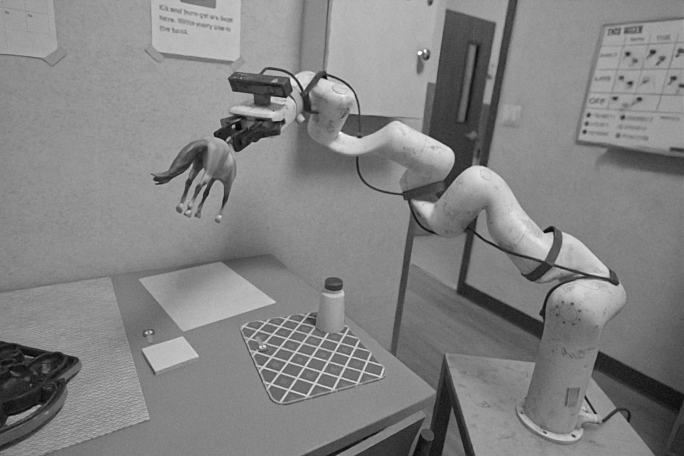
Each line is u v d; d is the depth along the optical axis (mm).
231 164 639
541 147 2191
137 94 934
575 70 2011
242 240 1186
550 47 2105
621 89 1839
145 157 981
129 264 1029
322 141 912
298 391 661
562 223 2128
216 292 972
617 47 1839
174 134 1003
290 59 1113
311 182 1261
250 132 706
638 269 1849
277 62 1096
